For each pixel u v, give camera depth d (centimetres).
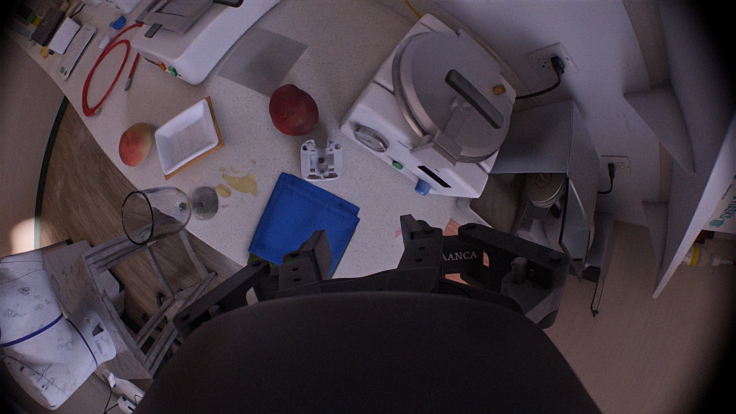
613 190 36.1
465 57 27.5
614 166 29.5
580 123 25.3
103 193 91.4
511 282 6.5
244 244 39.0
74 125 64.2
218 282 120.7
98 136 26.2
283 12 35.8
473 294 5.7
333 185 41.7
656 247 14.3
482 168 31.7
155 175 33.4
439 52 26.5
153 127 32.1
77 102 19.0
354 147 42.0
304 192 40.1
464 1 28.2
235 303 8.3
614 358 18.4
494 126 24.8
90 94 21.5
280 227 39.4
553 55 24.6
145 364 31.9
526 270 6.3
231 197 37.8
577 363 33.2
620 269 34.0
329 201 41.4
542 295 5.3
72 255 52.0
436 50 26.4
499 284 7.8
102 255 34.9
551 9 14.8
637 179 22.3
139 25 22.8
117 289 88.3
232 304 8.1
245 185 38.2
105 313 26.5
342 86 40.4
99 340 20.5
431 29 28.2
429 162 28.4
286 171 39.7
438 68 26.6
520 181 51.2
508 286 6.4
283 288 7.0
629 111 14.7
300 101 32.5
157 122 32.3
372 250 44.4
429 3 33.0
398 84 27.2
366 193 43.2
